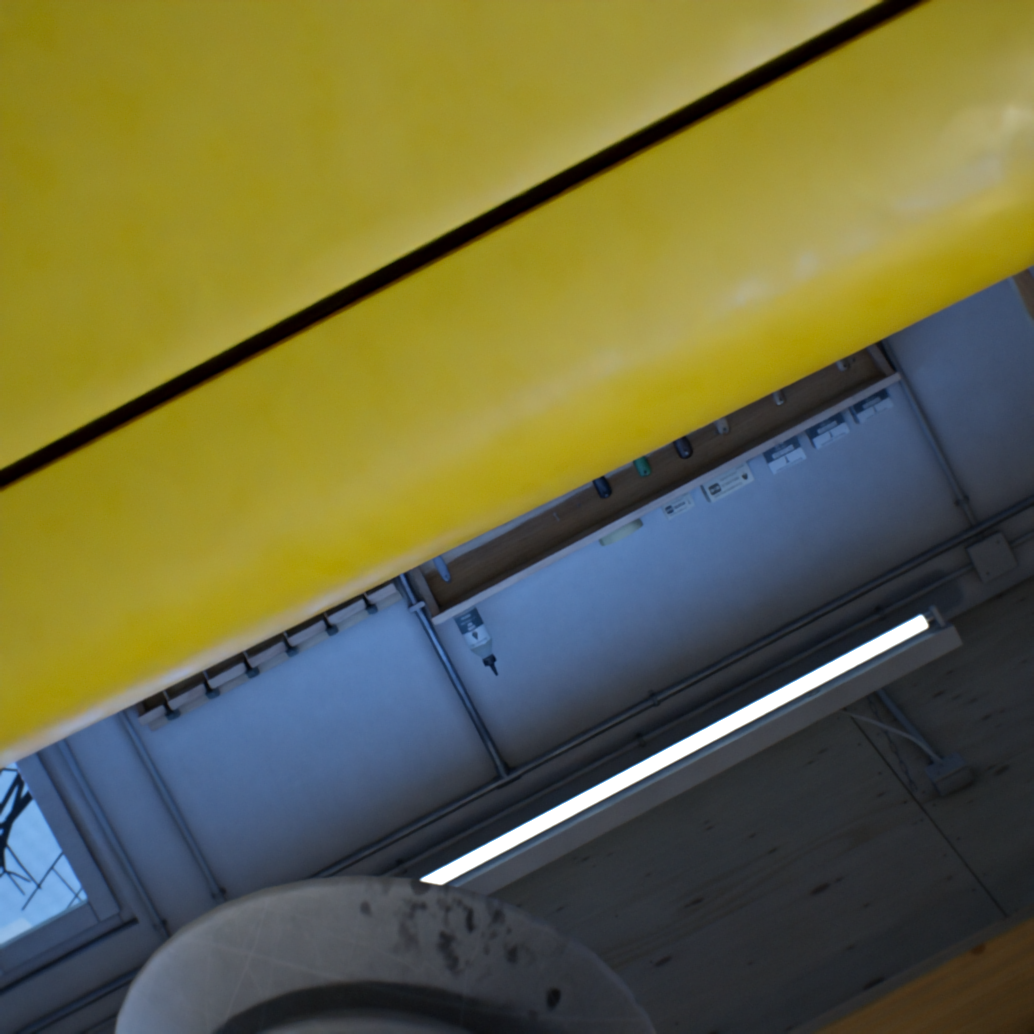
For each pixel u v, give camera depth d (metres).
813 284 1.295
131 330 1.377
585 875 6.098
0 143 1.369
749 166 1.285
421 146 1.319
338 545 1.388
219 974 0.160
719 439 6.337
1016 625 6.203
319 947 0.158
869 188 1.274
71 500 1.407
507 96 1.304
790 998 5.142
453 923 0.157
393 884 0.157
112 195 1.362
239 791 6.396
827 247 1.286
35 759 6.426
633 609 6.393
